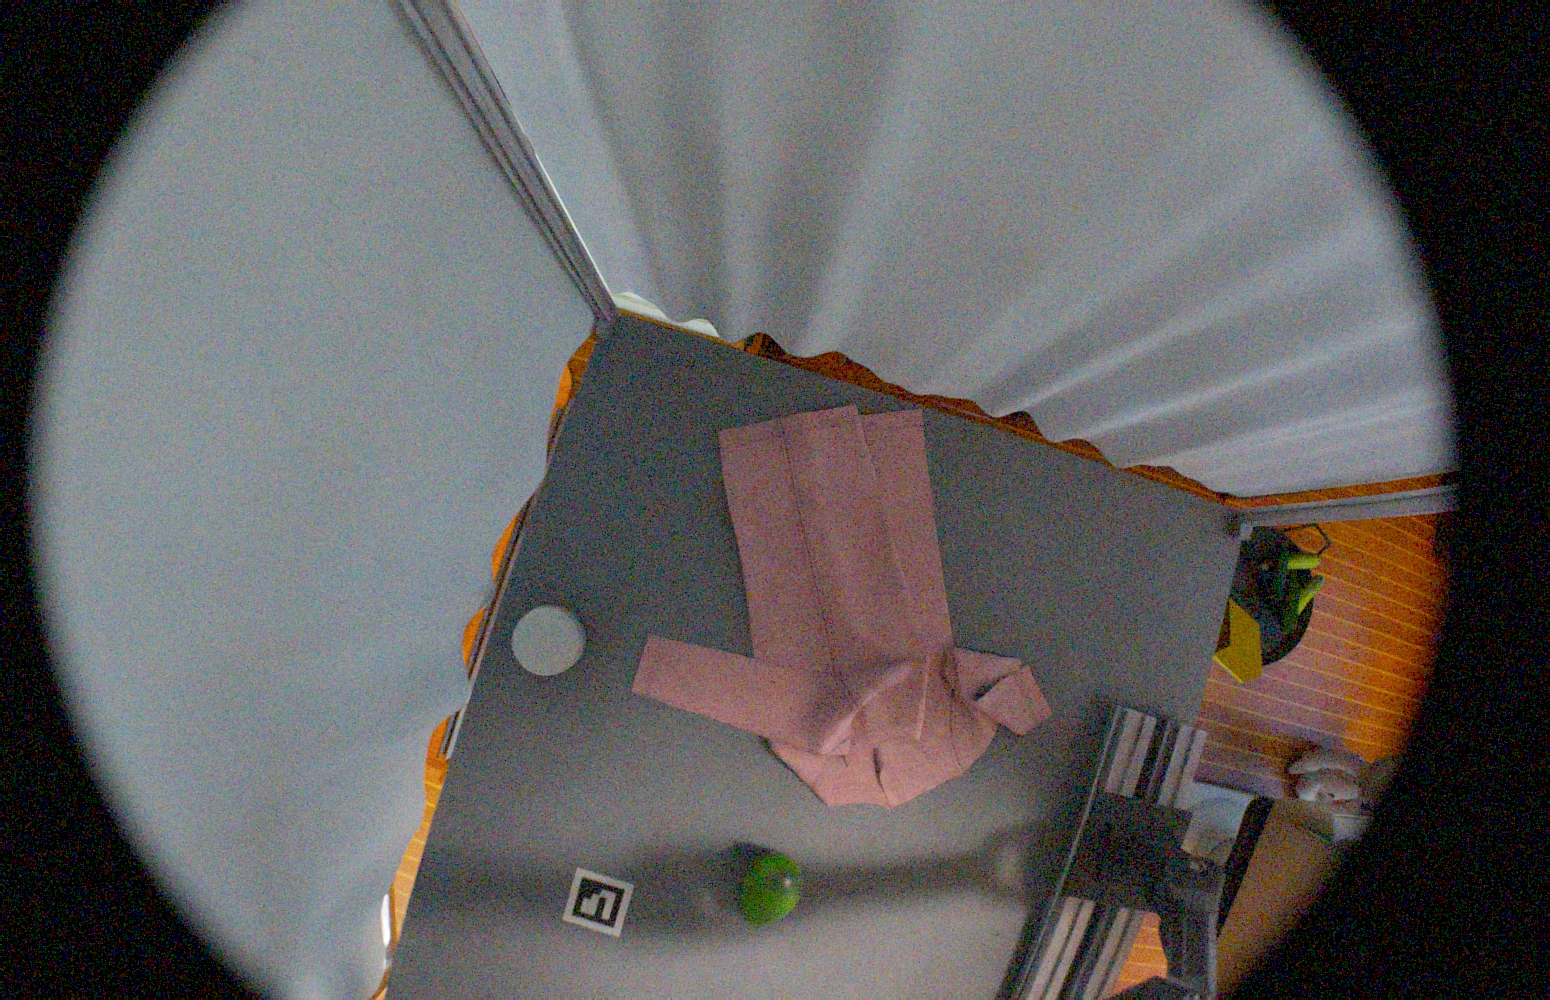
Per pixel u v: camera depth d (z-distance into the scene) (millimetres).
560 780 752
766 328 795
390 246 405
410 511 545
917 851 739
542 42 381
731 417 801
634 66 366
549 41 379
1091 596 772
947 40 287
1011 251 440
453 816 747
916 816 744
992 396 753
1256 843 1061
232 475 331
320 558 444
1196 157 286
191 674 339
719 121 389
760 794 749
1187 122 267
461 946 728
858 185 417
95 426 234
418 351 471
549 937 729
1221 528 780
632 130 427
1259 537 1618
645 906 734
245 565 366
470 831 745
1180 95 257
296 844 500
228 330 285
